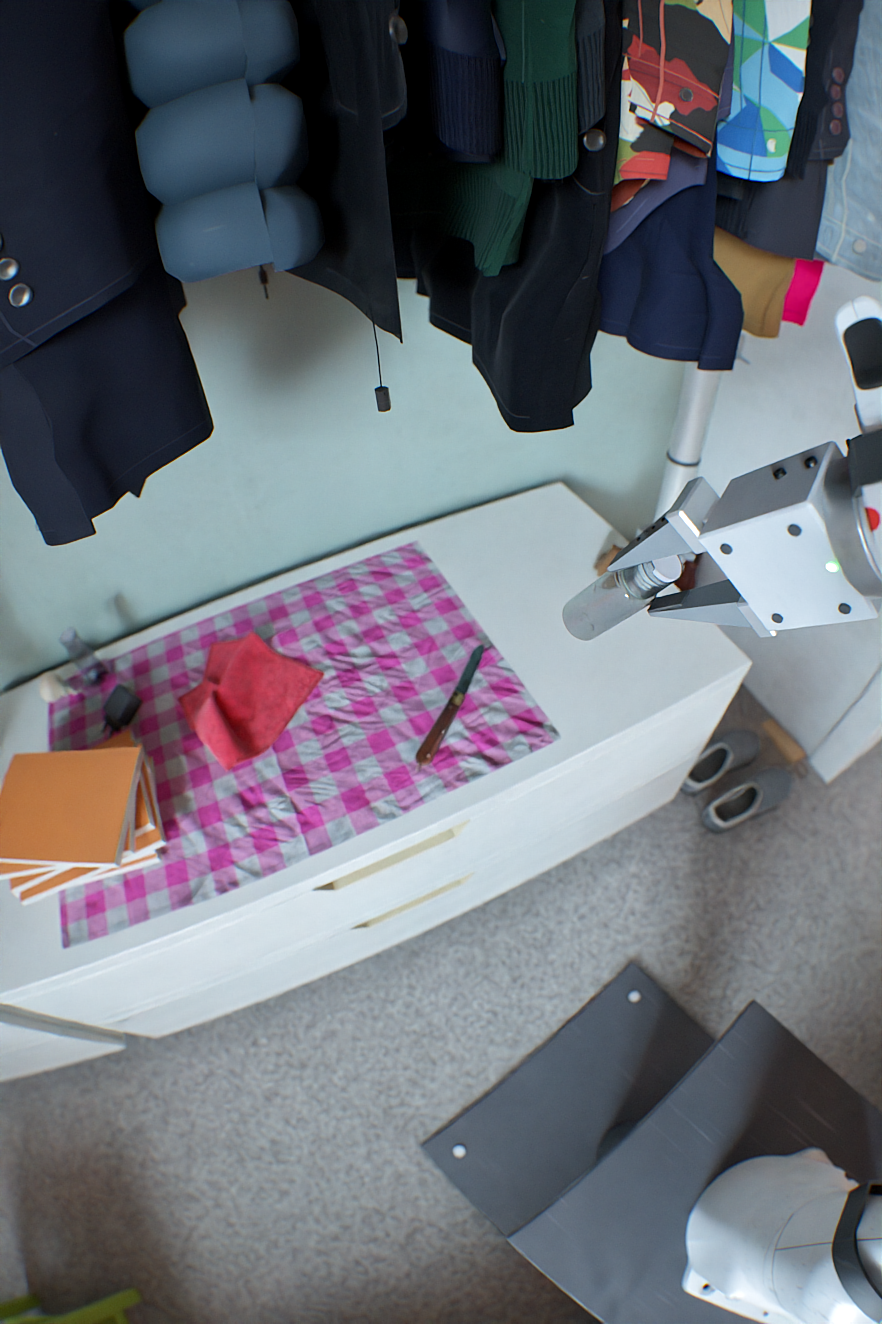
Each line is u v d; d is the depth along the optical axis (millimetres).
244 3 124
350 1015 967
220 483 783
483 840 740
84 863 522
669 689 726
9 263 175
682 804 1216
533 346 350
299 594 867
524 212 284
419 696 736
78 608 800
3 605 721
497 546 918
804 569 222
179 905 566
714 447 1181
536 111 216
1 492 612
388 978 1013
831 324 771
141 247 217
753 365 975
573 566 881
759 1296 231
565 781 720
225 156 179
